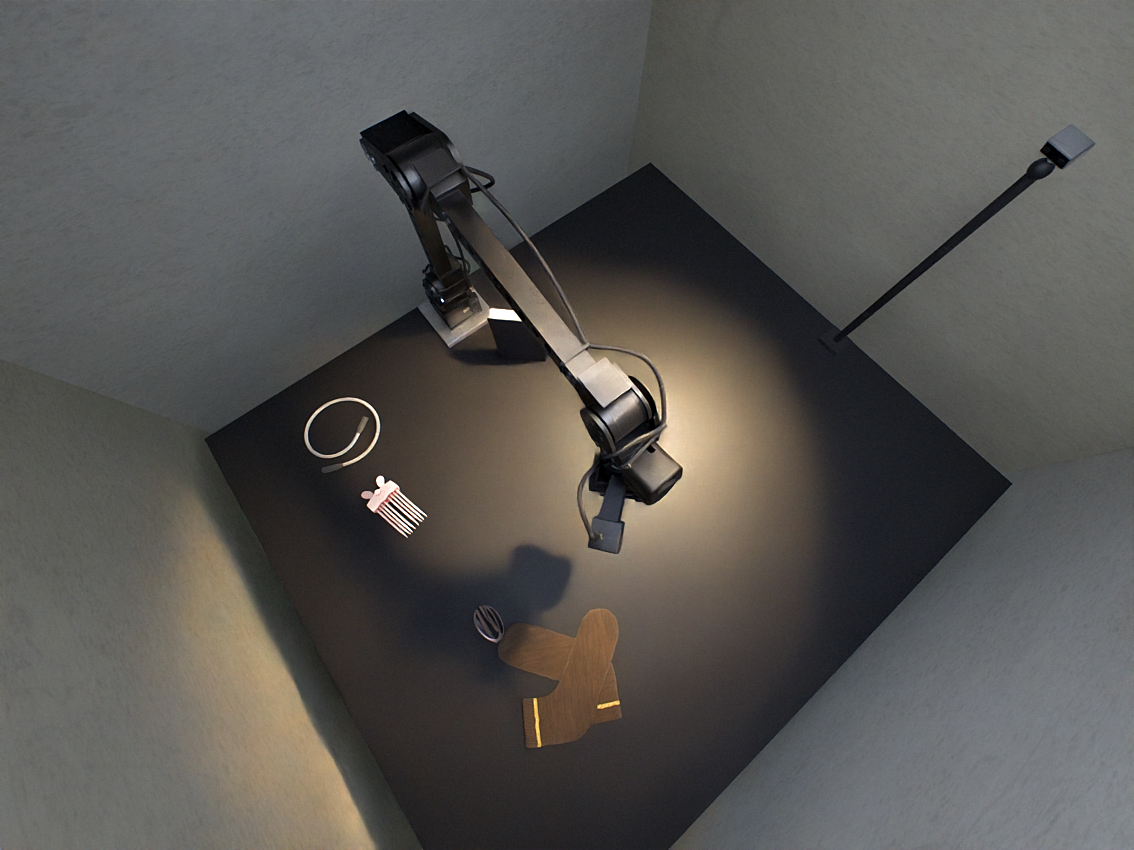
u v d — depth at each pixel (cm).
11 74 58.8
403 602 85.7
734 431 97.3
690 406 99.3
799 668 82.0
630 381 47.2
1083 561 75.7
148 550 82.6
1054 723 57.5
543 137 126.5
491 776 76.4
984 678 70.3
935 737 67.8
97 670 61.5
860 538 89.8
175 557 87.1
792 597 86.1
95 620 65.7
